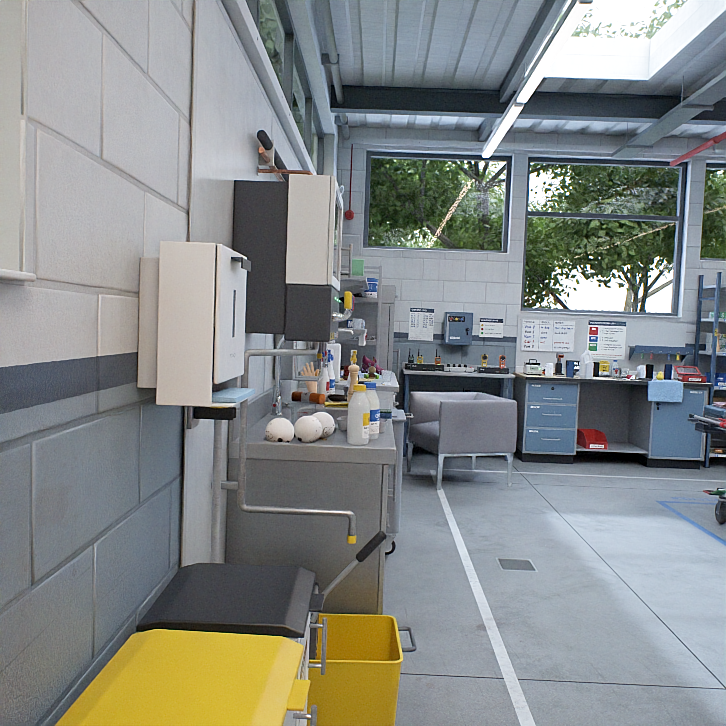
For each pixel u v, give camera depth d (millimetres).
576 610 3194
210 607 1430
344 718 1955
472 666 2628
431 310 7193
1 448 908
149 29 1400
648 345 7146
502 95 5723
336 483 2265
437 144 7065
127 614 1405
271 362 3141
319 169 6609
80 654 1181
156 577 1589
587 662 2695
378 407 2411
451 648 2768
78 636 1170
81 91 1100
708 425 4803
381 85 5859
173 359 1368
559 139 7089
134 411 1400
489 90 5858
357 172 7148
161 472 1595
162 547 1626
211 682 1136
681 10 4903
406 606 3165
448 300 7201
